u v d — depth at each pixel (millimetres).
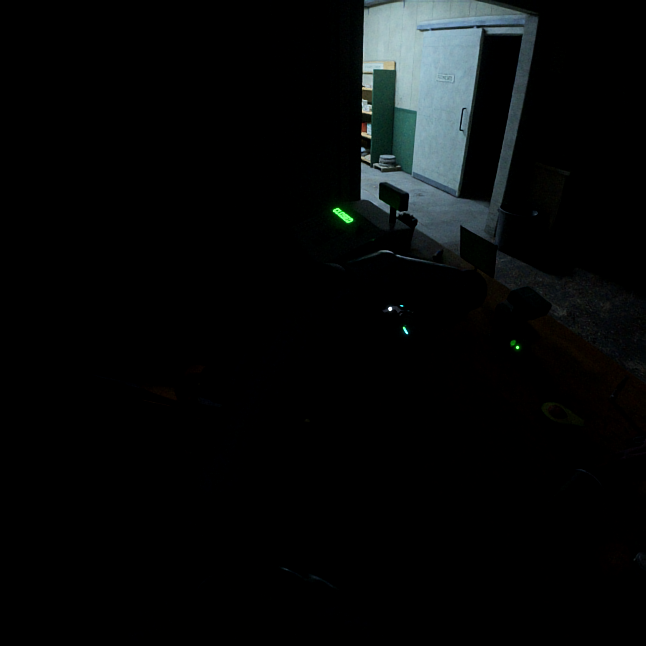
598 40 3050
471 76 4188
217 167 2331
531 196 3633
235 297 2828
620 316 2856
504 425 821
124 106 1853
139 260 2428
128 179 2102
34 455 1602
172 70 1866
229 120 2192
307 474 1663
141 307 2629
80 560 1250
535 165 3469
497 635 852
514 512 657
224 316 2621
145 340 2368
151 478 1588
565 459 752
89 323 2432
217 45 1897
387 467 1250
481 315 1174
